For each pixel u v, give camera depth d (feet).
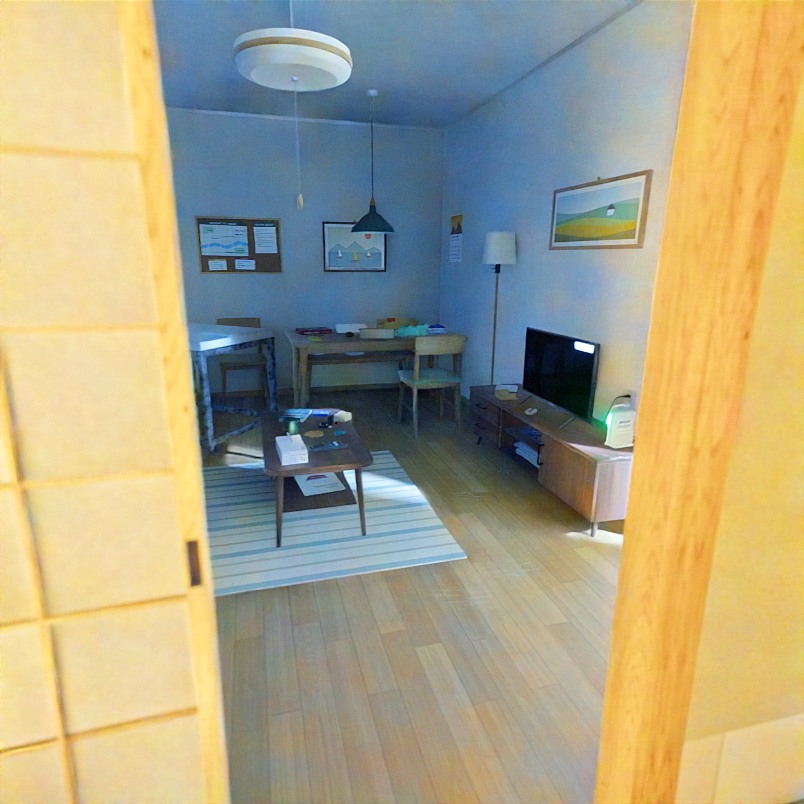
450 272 16.953
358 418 14.835
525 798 4.466
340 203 16.413
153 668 2.859
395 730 5.073
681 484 3.297
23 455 2.433
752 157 2.828
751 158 2.828
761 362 3.245
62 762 2.813
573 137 10.323
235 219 15.721
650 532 3.497
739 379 3.183
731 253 2.944
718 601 3.670
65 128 2.175
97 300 2.354
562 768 4.724
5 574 2.542
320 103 14.087
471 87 12.735
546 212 11.378
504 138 12.981
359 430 13.800
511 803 4.425
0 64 2.076
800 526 3.694
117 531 2.628
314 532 8.630
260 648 6.113
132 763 2.965
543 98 11.249
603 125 9.468
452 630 6.410
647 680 3.650
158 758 3.000
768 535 3.636
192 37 10.030
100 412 2.471
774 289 3.132
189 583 2.697
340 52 7.392
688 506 3.331
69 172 2.214
